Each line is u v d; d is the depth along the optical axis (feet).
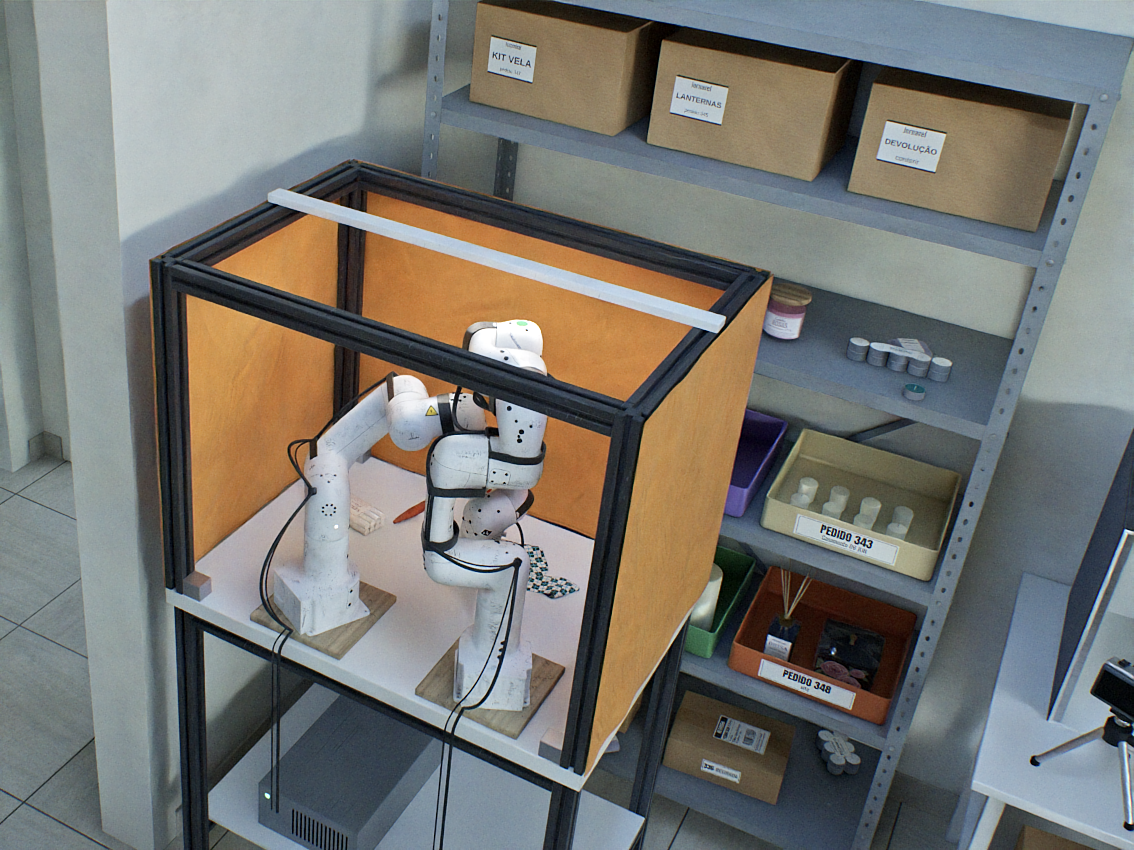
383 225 7.387
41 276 13.015
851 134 8.633
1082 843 9.273
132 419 7.760
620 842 9.069
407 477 9.199
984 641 9.672
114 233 7.169
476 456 6.570
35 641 11.522
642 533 6.409
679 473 6.733
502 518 7.564
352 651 7.589
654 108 8.024
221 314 7.660
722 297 6.988
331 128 8.823
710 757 9.908
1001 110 7.085
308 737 9.197
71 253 7.397
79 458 8.112
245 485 8.468
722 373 6.899
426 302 8.613
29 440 13.792
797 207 7.598
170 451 7.481
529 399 6.060
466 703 7.171
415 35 9.494
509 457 6.527
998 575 9.405
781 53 7.735
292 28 8.065
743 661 9.210
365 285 8.812
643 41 8.166
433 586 8.162
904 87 7.280
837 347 8.339
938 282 8.755
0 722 10.659
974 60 6.870
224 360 7.835
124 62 6.786
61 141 7.078
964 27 7.509
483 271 8.301
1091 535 8.957
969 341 8.547
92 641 8.844
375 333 6.352
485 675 7.067
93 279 7.397
